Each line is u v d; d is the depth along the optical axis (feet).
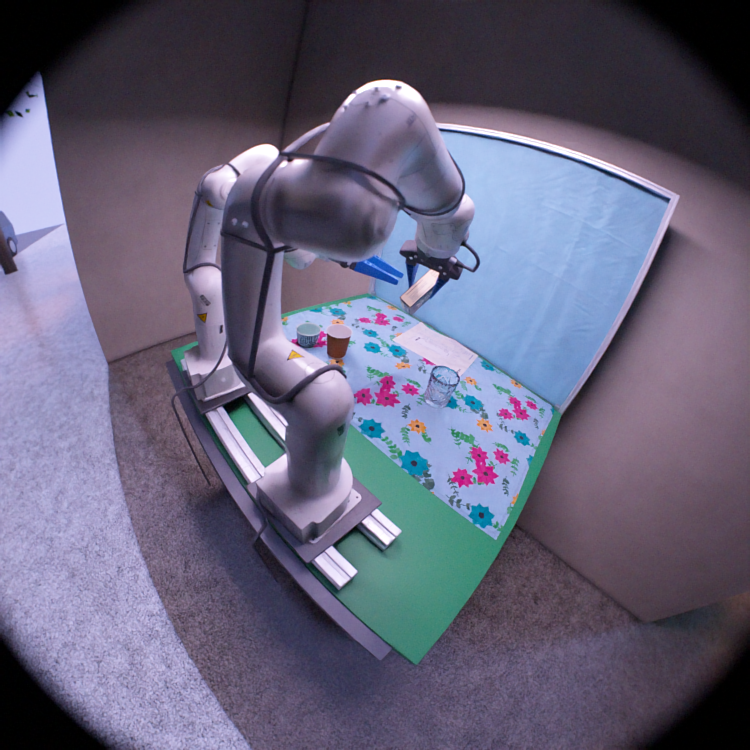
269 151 1.219
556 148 1.828
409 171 0.628
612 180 1.659
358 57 3.118
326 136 0.477
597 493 3.252
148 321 5.871
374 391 2.531
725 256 1.319
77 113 1.962
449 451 2.192
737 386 1.518
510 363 3.292
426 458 2.097
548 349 2.864
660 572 2.470
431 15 2.008
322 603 1.161
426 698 2.098
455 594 1.295
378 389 2.567
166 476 3.867
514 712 1.866
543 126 2.142
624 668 2.100
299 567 1.298
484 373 3.220
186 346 2.511
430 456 2.119
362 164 0.478
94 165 2.793
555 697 1.959
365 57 3.044
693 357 1.891
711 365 1.733
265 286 0.721
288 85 4.426
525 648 2.669
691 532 2.087
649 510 2.607
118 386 4.950
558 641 2.702
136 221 4.243
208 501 3.817
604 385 2.876
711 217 1.294
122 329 5.335
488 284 3.101
